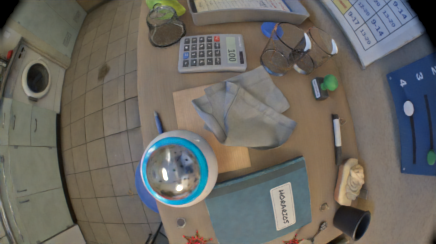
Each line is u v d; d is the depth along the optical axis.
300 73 0.299
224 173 0.289
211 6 0.283
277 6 0.286
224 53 0.280
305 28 0.305
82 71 1.045
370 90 0.208
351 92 0.278
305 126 0.294
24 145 0.491
